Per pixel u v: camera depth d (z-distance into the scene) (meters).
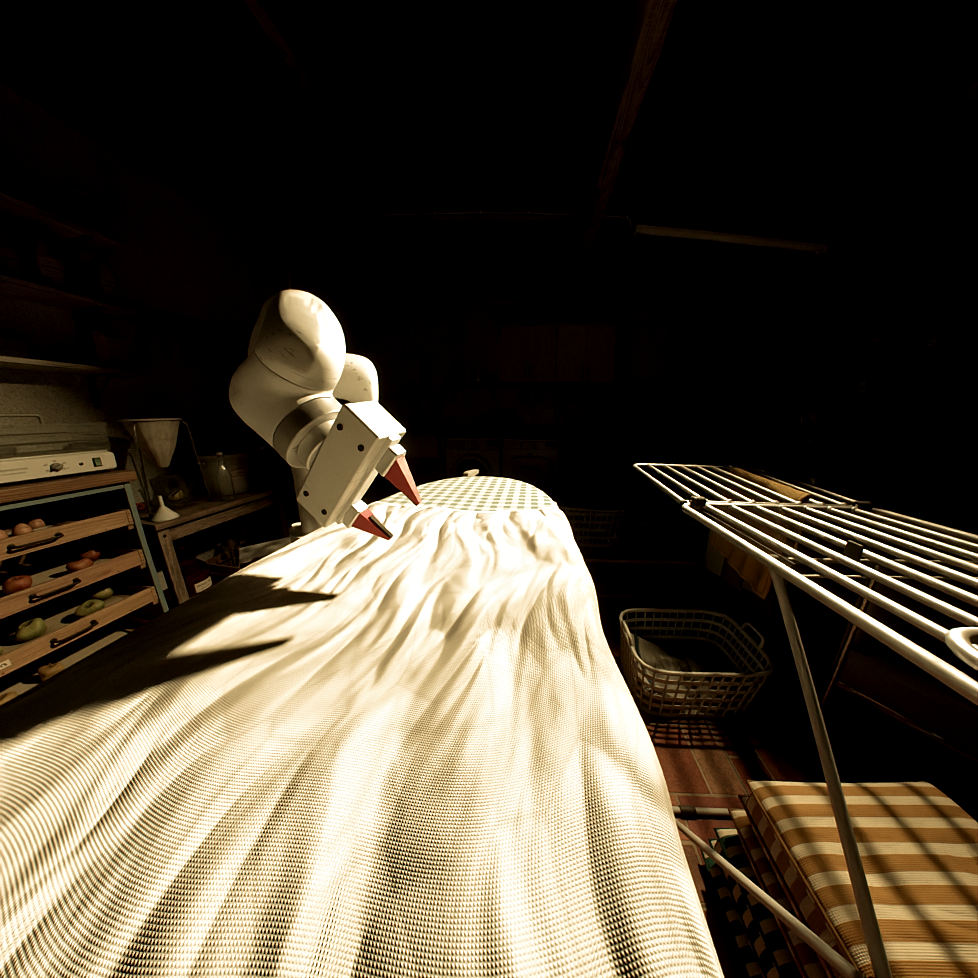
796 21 0.707
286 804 0.110
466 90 1.018
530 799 0.115
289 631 0.215
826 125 0.975
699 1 0.700
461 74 0.960
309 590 0.271
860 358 1.930
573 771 0.124
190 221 1.493
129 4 0.726
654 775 0.128
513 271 2.569
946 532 0.521
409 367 3.379
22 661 0.720
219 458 1.463
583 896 0.085
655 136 1.141
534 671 0.188
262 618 0.227
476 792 0.119
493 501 0.596
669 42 0.807
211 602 0.233
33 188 0.926
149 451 1.170
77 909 0.075
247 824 0.102
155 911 0.078
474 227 1.938
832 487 1.204
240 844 0.096
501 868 0.094
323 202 1.698
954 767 0.744
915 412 1.710
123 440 1.291
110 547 1.036
